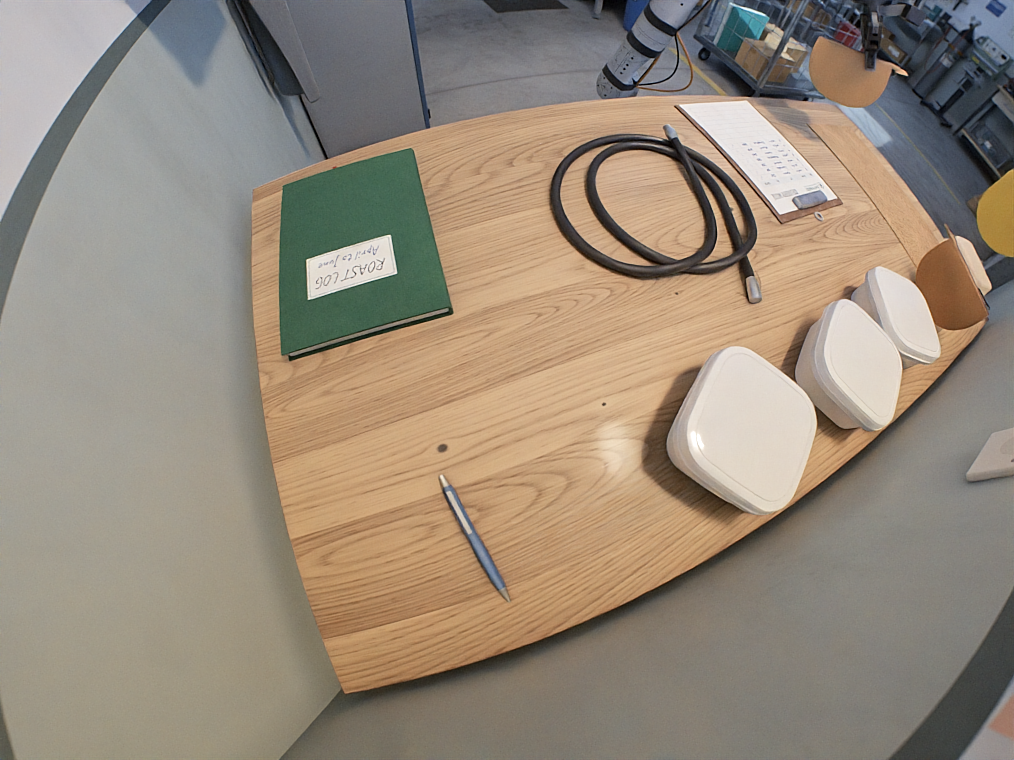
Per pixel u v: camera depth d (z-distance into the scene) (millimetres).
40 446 118
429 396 386
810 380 376
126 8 186
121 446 186
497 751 172
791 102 641
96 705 86
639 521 352
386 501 350
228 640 212
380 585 323
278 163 710
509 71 1739
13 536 85
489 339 408
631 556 341
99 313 188
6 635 61
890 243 511
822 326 372
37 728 52
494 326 413
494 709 226
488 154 503
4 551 77
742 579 281
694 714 148
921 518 185
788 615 192
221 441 316
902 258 502
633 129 540
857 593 166
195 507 246
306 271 407
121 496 172
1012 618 65
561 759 150
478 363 399
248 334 437
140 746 94
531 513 353
